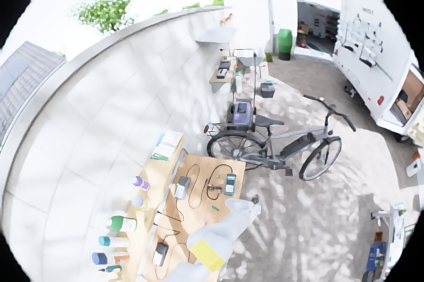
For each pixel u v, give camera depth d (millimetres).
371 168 1108
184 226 804
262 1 2333
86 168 385
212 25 1446
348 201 1071
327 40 4961
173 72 876
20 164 118
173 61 849
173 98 931
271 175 1668
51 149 242
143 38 544
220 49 1773
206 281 544
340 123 1772
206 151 1746
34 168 172
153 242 757
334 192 1237
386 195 706
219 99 2096
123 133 566
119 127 539
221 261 200
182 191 913
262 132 2093
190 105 1195
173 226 815
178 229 797
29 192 137
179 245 727
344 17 925
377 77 781
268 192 1550
